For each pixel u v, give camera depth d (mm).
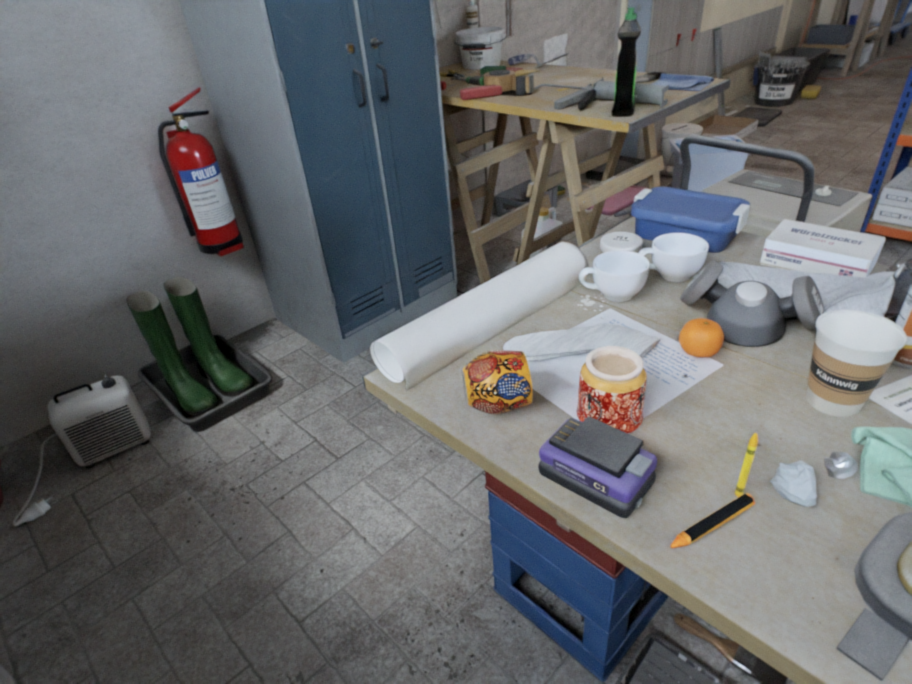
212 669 1290
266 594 1428
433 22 1915
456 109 2307
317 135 1770
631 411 725
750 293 863
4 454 1921
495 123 2980
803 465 641
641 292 1027
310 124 1741
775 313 865
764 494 655
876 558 553
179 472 1790
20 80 1648
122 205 1936
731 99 4739
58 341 1951
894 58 5440
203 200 1950
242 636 1346
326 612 1377
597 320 965
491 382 743
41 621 1420
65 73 1711
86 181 1842
